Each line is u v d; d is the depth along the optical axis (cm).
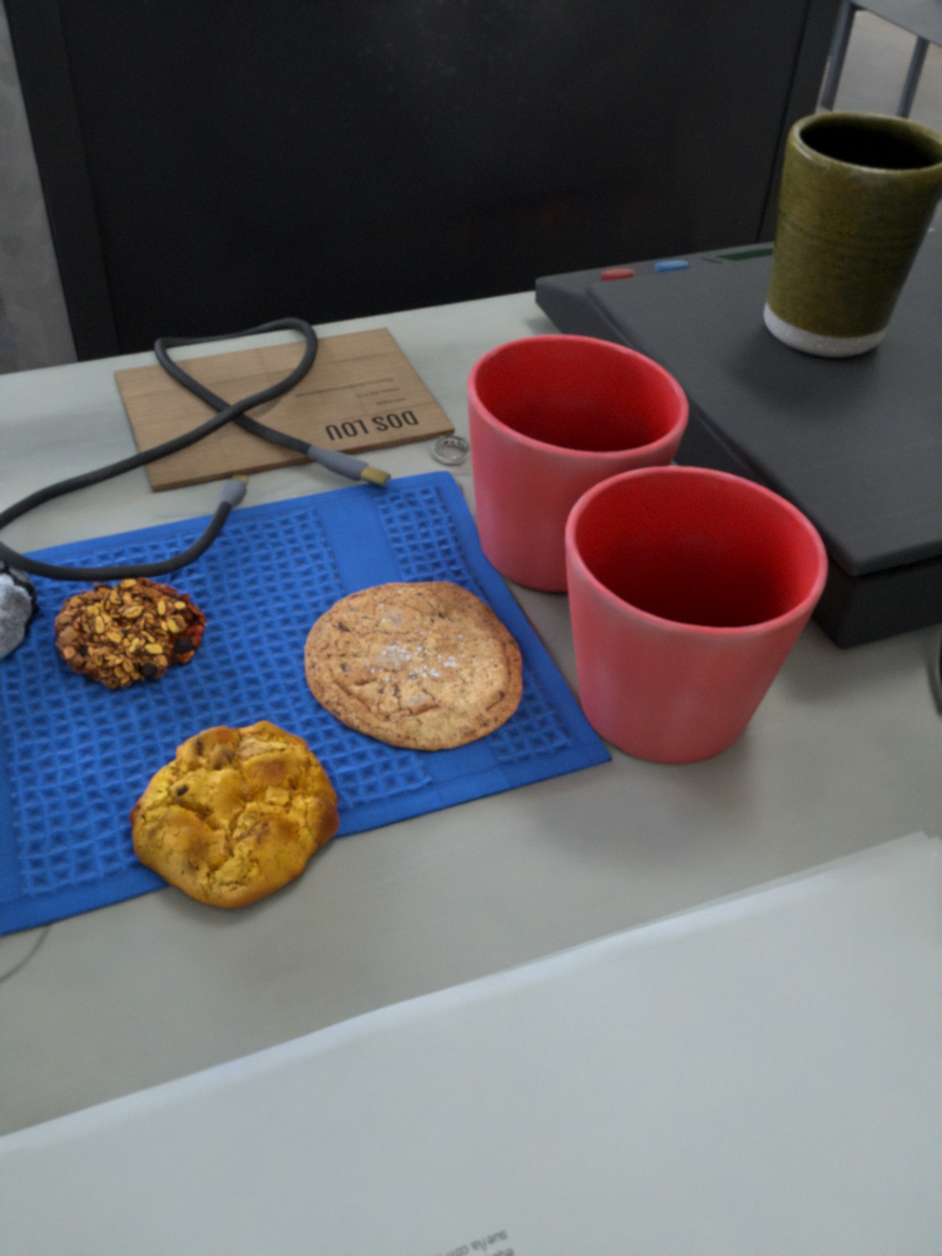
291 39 141.6
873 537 54.8
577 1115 39.9
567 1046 41.7
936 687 57.1
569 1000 43.0
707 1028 42.3
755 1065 41.4
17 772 51.0
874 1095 40.9
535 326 81.1
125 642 54.5
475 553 62.7
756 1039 42.1
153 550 62.0
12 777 50.8
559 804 51.1
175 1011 43.5
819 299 63.4
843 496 57.0
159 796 48.5
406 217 161.9
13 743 52.1
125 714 53.6
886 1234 37.5
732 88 167.5
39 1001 43.6
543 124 160.5
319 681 54.7
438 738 52.6
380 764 52.0
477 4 146.9
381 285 167.3
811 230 61.3
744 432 60.7
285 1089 40.2
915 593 56.5
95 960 44.9
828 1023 42.8
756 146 175.1
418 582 60.9
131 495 65.9
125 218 148.1
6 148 138.0
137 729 53.0
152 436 69.2
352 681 54.5
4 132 136.8
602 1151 39.1
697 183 175.5
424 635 56.9
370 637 56.7
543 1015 42.5
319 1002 44.0
